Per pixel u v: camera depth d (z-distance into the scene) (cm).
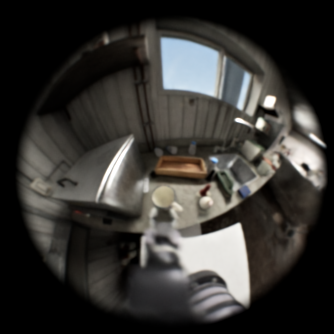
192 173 37.1
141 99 30.5
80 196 7.9
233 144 63.1
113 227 21.6
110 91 18.8
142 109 36.2
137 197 27.1
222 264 10.7
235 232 19.3
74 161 28.3
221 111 41.1
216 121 48.9
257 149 37.8
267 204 73.8
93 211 12.7
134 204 22.9
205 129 55.4
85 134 31.1
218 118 46.8
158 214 28.1
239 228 19.9
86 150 42.2
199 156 55.7
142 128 47.2
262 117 34.8
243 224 69.5
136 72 15.0
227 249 15.0
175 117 45.5
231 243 16.3
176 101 35.6
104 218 15.6
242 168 54.8
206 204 25.8
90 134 33.9
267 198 83.1
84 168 14.8
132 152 28.4
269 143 41.1
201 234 76.6
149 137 55.0
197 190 35.6
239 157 57.1
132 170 26.9
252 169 43.9
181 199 32.8
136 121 41.9
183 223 25.1
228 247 15.5
